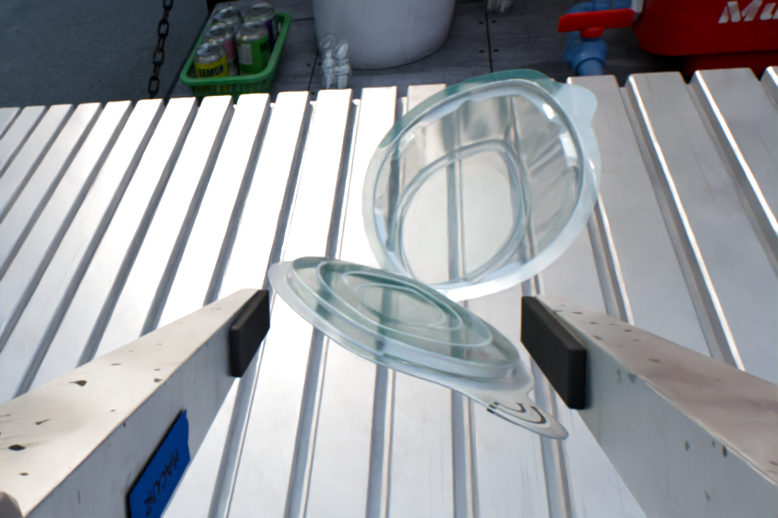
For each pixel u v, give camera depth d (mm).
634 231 365
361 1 1068
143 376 76
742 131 394
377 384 356
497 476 292
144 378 75
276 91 1201
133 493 63
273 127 549
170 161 565
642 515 265
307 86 1181
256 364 390
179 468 78
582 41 832
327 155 499
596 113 443
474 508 289
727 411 56
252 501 318
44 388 74
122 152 593
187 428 81
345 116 529
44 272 517
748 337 304
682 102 426
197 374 87
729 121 403
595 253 375
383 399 348
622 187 390
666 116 422
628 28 1020
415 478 302
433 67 1104
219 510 331
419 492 297
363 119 518
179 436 78
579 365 83
